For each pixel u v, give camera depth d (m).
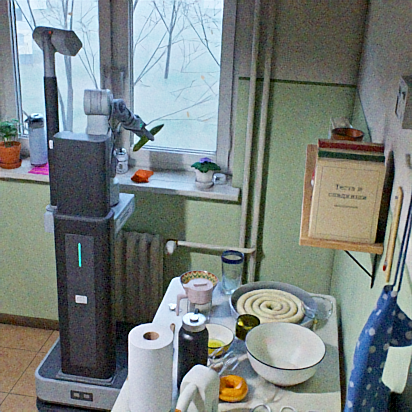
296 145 2.848
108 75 3.031
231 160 3.103
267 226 3.017
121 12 2.911
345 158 1.405
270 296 2.333
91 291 2.490
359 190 1.389
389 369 1.196
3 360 3.184
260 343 2.015
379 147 1.419
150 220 3.115
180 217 3.081
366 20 2.549
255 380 1.922
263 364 1.832
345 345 2.065
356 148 1.429
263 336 2.020
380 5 2.055
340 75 2.703
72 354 2.619
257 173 2.872
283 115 2.809
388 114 1.578
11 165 3.075
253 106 2.763
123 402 1.806
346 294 2.205
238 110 2.836
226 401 1.827
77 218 2.382
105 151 2.308
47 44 2.303
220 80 2.946
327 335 2.166
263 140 2.808
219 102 2.984
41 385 2.669
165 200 3.062
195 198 3.030
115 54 3.012
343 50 2.664
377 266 1.497
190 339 1.780
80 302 2.518
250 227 3.035
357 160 1.394
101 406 2.651
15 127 3.216
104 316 2.530
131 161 3.199
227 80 2.939
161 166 3.180
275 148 2.870
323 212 1.423
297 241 3.018
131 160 3.197
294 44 2.690
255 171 2.927
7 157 3.063
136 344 1.677
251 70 2.707
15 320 3.467
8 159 3.069
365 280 1.702
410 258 1.096
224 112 2.997
